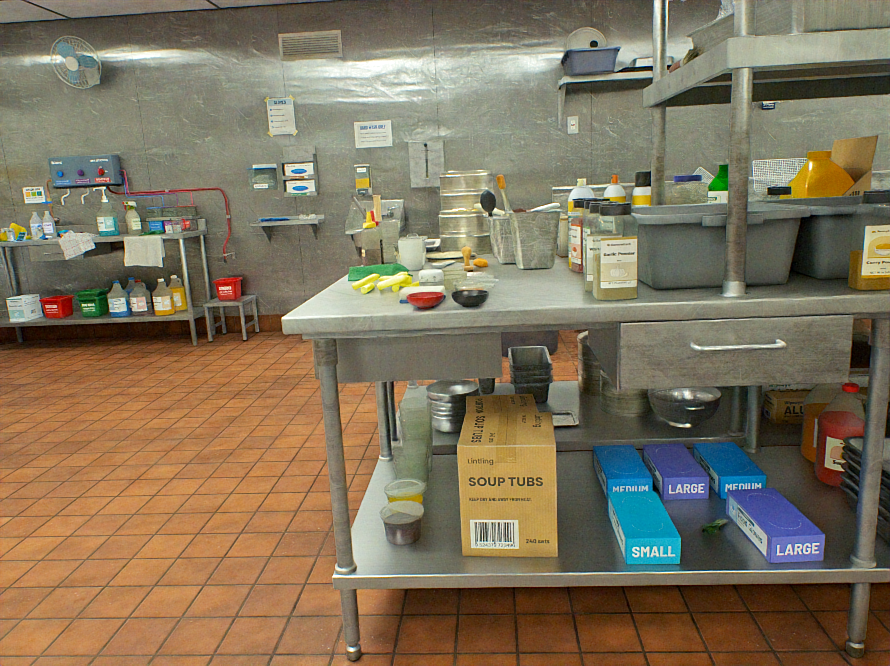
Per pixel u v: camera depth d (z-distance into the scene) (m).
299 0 5.203
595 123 5.357
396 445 2.478
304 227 5.663
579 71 4.806
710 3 5.124
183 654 1.781
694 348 1.424
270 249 5.719
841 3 1.347
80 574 2.189
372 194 5.572
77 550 2.341
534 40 5.248
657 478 2.015
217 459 3.086
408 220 5.602
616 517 1.754
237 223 5.685
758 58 1.347
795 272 1.736
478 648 1.747
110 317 5.512
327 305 1.597
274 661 1.737
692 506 1.914
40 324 5.497
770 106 5.237
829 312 1.409
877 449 1.524
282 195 5.614
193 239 5.735
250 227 5.687
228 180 5.612
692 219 1.491
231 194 5.635
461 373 1.661
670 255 1.538
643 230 1.570
